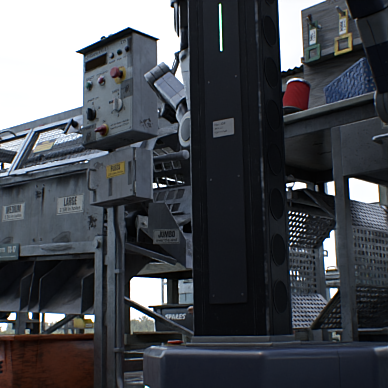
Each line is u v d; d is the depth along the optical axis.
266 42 1.369
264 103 1.329
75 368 2.857
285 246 1.333
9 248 3.388
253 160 1.301
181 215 3.271
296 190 2.005
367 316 2.081
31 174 3.350
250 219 1.285
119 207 2.792
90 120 2.728
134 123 2.558
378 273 2.005
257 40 1.338
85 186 3.092
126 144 2.739
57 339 2.802
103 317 2.756
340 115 1.824
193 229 1.348
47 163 3.249
